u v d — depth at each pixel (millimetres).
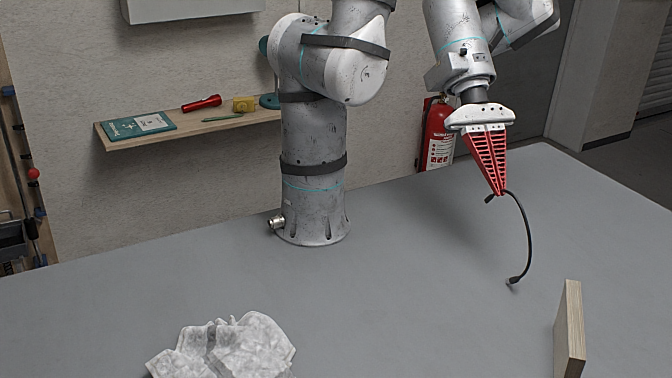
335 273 1108
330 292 1062
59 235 2111
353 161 2627
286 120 1080
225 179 2343
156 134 1917
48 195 2023
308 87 1031
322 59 959
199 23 2000
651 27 3227
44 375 881
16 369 889
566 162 1524
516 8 1099
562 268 1144
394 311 1025
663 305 1061
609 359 945
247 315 974
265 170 2417
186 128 1963
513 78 3250
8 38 1743
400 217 1279
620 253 1192
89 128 1984
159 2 1784
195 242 1177
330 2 2204
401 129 2678
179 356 891
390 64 2476
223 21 2038
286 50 1018
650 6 3138
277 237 1201
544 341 975
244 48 2122
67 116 1931
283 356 919
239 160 2333
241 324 969
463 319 1013
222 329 899
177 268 1106
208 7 1863
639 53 3284
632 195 1391
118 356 918
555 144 3517
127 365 903
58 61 1840
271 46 1046
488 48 1099
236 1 1898
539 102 3453
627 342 979
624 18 3080
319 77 973
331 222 1177
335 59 942
